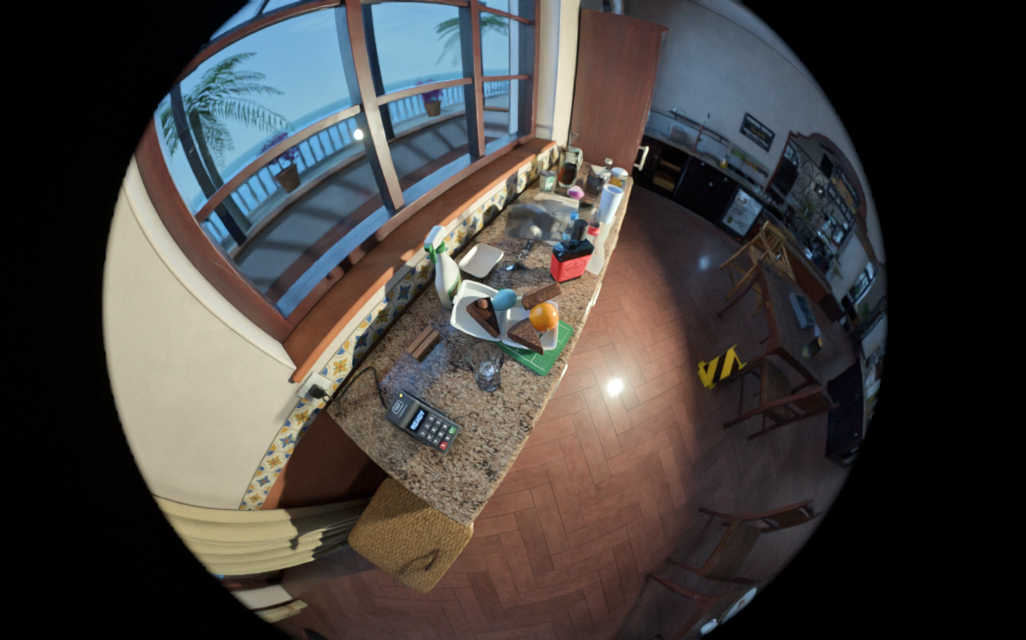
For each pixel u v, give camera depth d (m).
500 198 0.980
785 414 0.672
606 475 1.103
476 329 0.644
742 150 1.695
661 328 1.654
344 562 0.689
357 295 0.549
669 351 1.537
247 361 0.301
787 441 0.795
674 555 0.636
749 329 1.572
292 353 0.453
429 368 0.624
